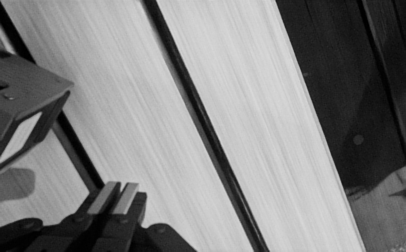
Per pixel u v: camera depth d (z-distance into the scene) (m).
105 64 0.238
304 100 0.278
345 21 0.585
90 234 0.170
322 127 0.611
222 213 0.278
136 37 0.240
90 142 0.246
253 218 0.288
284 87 0.272
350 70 0.604
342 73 0.601
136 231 0.175
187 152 0.263
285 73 0.270
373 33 0.603
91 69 0.237
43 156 0.240
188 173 0.266
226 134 0.268
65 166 0.245
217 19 0.251
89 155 0.247
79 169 0.249
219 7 0.249
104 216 0.184
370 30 0.606
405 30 0.613
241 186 0.279
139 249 0.167
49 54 0.230
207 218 0.276
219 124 0.265
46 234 0.161
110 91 0.242
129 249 0.168
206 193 0.272
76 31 0.231
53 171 0.244
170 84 0.251
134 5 0.236
